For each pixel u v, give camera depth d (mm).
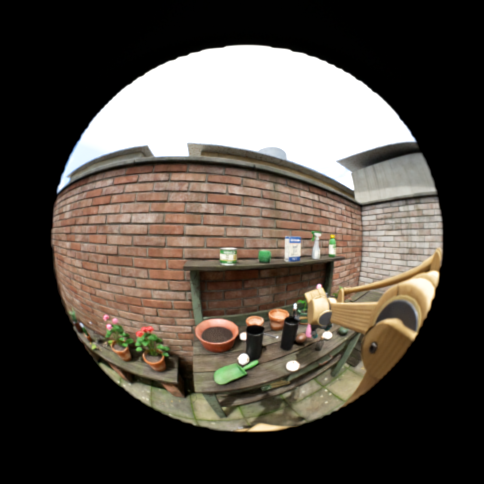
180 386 506
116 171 575
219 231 835
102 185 535
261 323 700
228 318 780
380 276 1078
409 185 956
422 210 458
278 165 2409
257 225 918
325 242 1132
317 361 456
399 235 851
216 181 825
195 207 787
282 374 365
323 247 1132
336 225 1194
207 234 811
